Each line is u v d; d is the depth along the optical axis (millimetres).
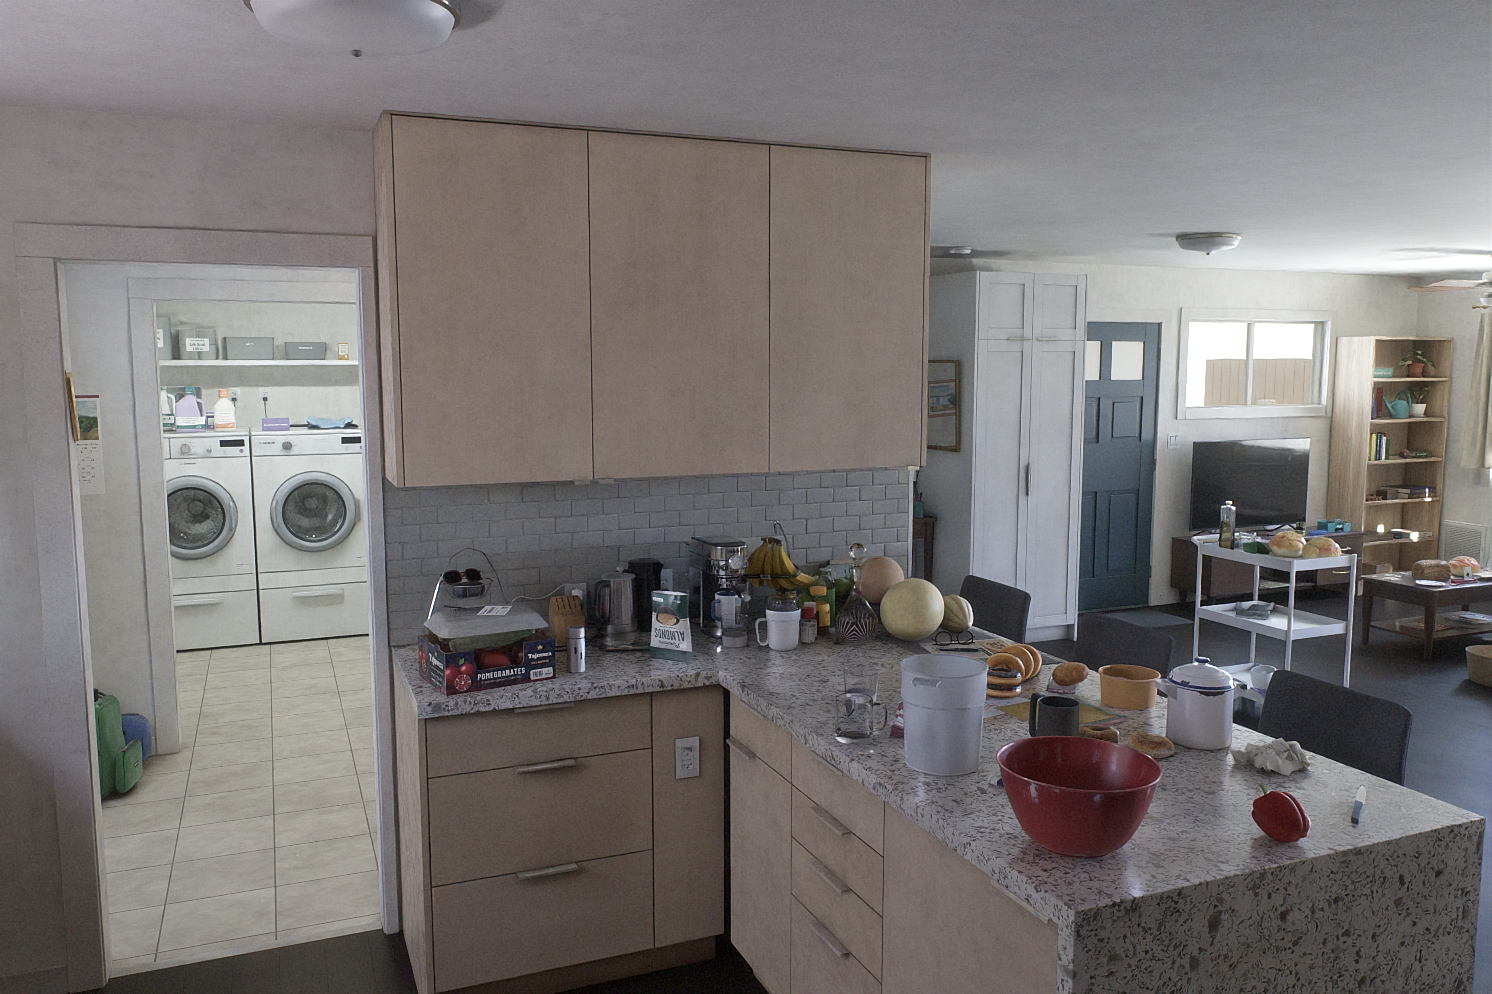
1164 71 2611
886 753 2518
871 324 3615
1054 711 2453
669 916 3252
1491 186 4339
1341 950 2047
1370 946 2076
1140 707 2833
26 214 2990
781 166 3440
